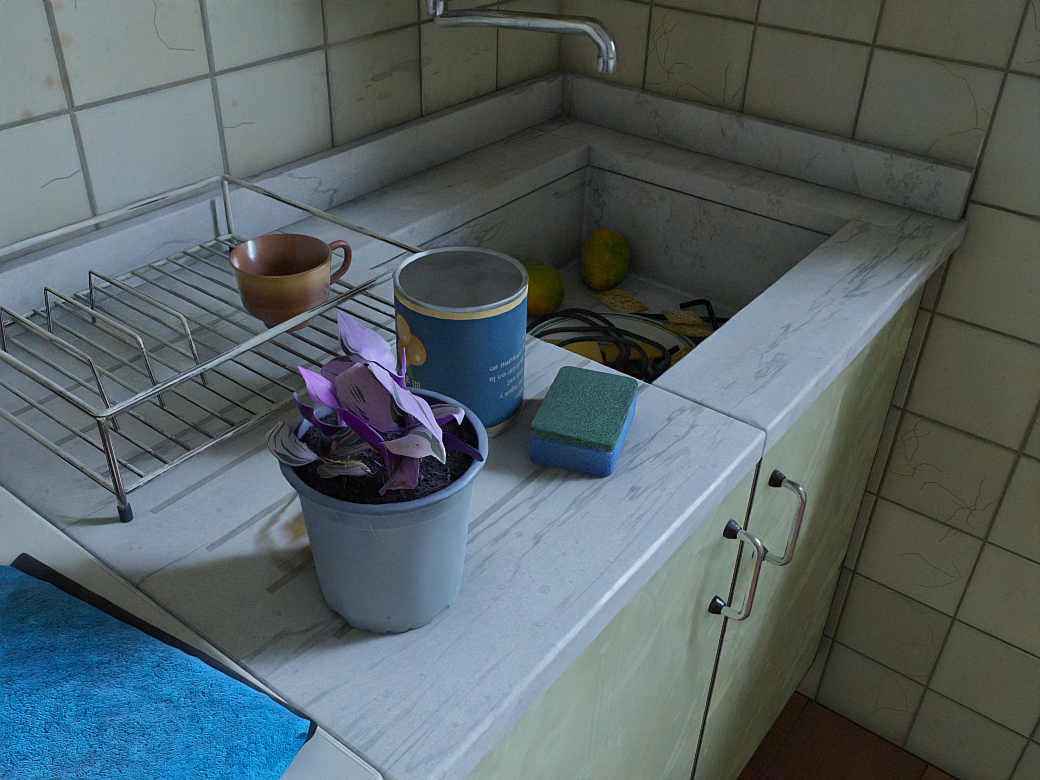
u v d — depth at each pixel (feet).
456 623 1.947
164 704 1.611
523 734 2.139
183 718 1.590
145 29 2.860
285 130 3.420
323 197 3.585
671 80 4.281
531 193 4.091
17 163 2.701
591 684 2.386
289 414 2.527
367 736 1.720
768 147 4.064
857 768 5.026
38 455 2.351
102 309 2.784
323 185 3.563
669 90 4.308
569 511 2.244
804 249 3.909
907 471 4.402
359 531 1.736
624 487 2.323
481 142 4.225
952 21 3.501
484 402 2.399
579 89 4.509
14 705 1.600
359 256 3.371
